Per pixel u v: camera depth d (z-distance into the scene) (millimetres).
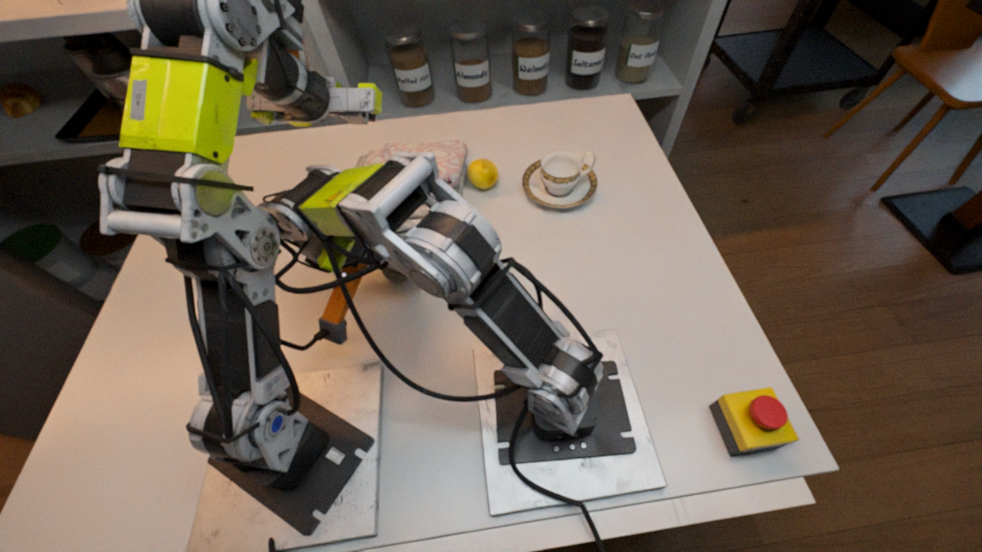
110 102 1074
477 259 342
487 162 800
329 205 362
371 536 500
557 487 512
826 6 2270
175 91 319
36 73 1205
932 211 1751
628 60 1179
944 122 2114
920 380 1355
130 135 321
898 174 1907
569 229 773
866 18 2765
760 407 498
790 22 1751
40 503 532
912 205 1774
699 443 550
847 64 2102
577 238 759
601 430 541
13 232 1523
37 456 566
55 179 1517
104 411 599
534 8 1272
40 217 1625
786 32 1779
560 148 908
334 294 571
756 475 526
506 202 818
